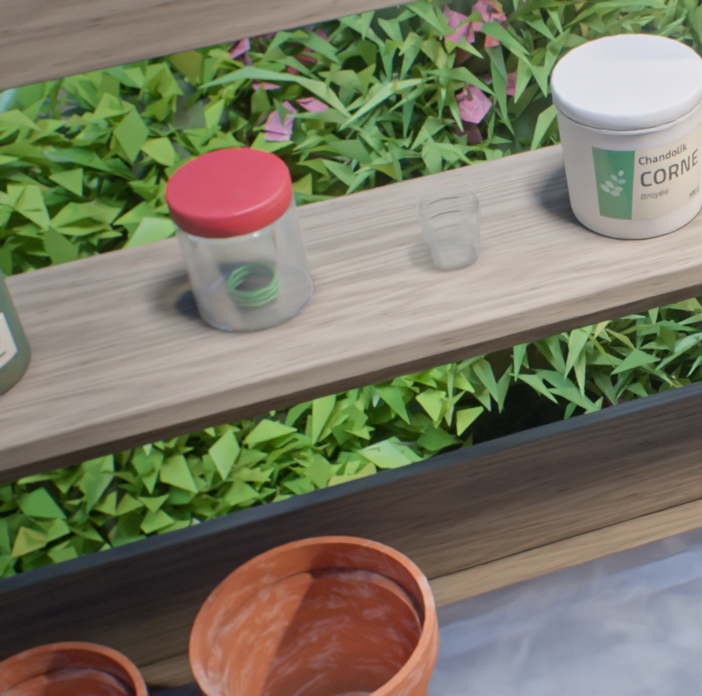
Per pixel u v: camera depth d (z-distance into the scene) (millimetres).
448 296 1083
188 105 1857
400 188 1177
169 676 1346
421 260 1113
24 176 1817
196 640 1181
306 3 1062
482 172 1188
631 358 1951
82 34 1023
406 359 1062
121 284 1108
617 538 1438
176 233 1793
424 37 1702
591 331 1984
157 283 1107
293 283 1100
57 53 1025
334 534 1340
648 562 1414
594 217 1117
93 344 1062
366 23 1666
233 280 1087
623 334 2090
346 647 1295
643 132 1060
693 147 1095
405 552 1380
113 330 1071
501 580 1408
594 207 1111
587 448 1382
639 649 1344
